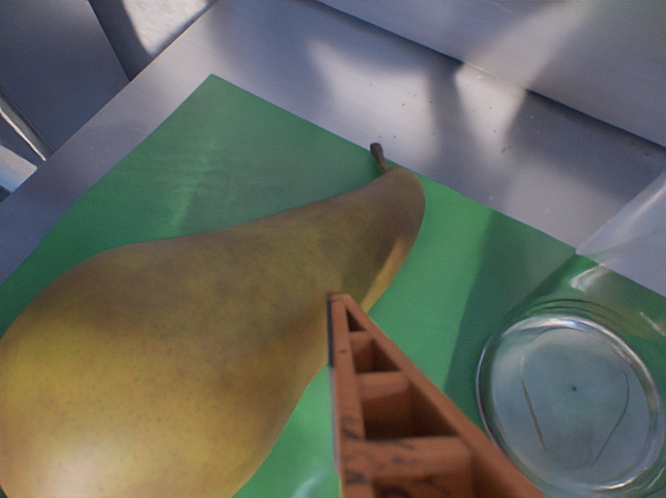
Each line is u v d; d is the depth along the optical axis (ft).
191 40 0.657
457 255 0.513
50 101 1.052
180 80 0.625
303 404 0.439
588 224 0.534
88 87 1.122
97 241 0.510
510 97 0.615
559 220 0.536
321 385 0.443
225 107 0.602
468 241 0.520
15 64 0.943
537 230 0.521
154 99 0.610
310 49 0.651
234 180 0.552
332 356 0.237
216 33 0.664
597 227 0.532
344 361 0.223
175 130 0.585
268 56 0.645
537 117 0.601
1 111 1.113
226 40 0.658
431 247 0.514
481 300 0.489
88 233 0.514
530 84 0.602
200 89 0.615
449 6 0.577
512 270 0.502
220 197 0.540
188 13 0.948
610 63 0.526
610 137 0.588
